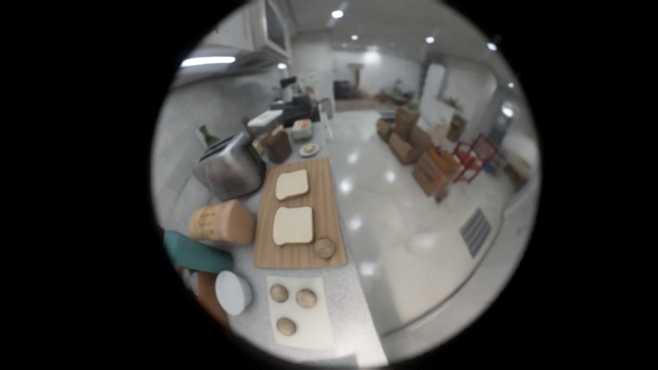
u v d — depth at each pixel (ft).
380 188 4.671
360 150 6.383
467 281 1.420
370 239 3.336
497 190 3.848
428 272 2.314
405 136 6.185
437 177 3.581
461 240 2.727
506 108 5.250
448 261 2.366
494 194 3.713
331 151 6.364
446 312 0.877
